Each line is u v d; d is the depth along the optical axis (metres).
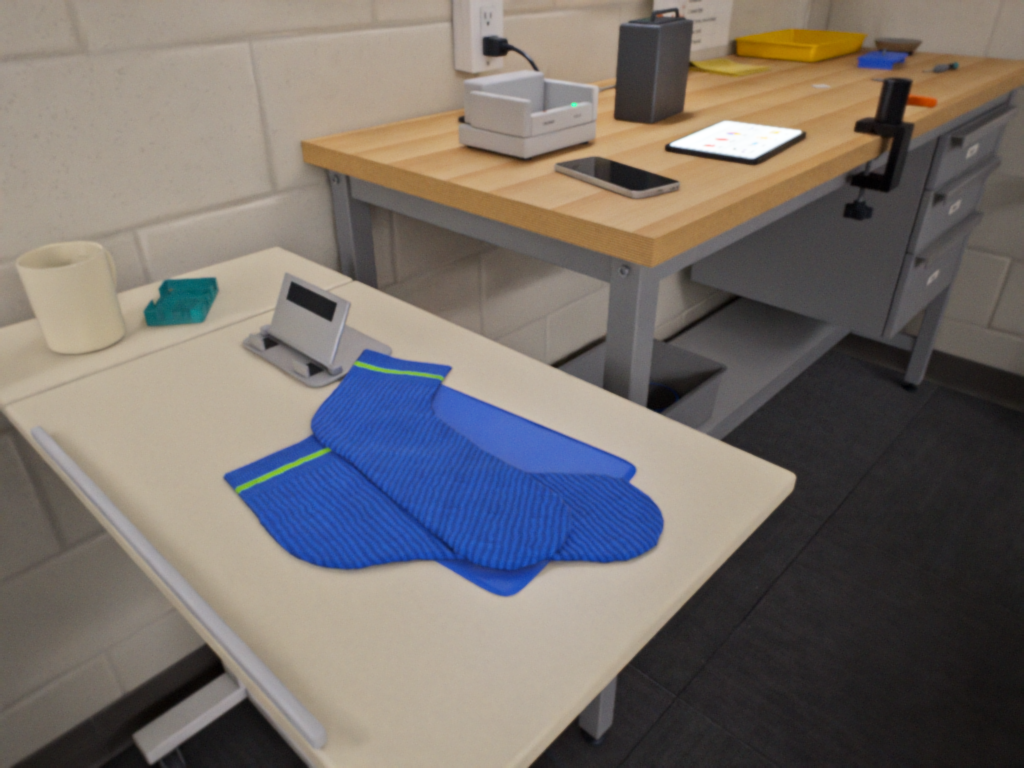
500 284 1.499
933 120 1.235
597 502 0.554
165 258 0.979
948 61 1.720
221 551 0.519
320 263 1.162
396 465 0.587
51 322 0.743
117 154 0.893
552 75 1.397
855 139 1.058
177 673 1.236
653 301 0.814
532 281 1.572
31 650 1.035
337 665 0.437
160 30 0.879
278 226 1.085
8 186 0.822
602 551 0.511
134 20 0.856
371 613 0.471
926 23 1.873
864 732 1.229
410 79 1.165
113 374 0.731
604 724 1.182
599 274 0.823
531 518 0.532
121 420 0.661
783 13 1.955
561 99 1.044
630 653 0.454
